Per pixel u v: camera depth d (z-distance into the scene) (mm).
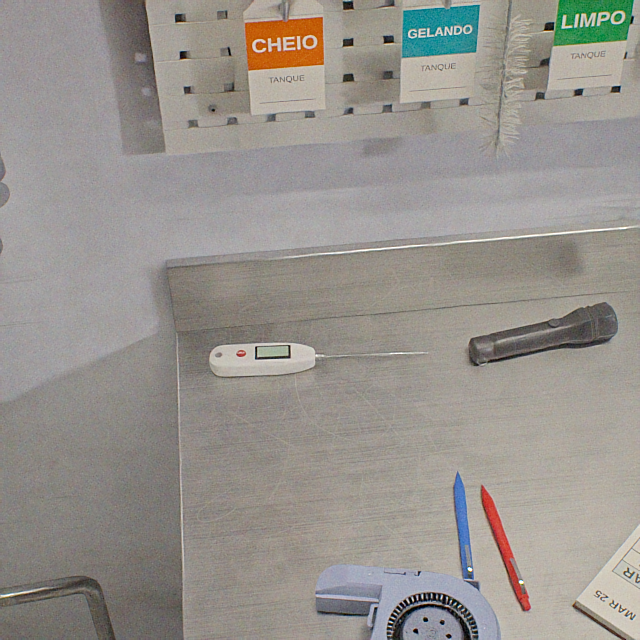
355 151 1211
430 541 1131
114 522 1609
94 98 1135
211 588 1100
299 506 1165
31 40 1085
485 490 1164
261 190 1234
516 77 1132
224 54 1084
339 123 1148
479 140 1218
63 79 1117
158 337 1370
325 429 1236
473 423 1236
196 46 1073
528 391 1267
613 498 1163
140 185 1213
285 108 1087
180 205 1237
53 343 1359
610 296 1370
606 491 1169
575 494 1167
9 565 1653
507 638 1055
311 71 1063
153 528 1628
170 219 1248
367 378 1286
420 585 1050
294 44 1042
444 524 1145
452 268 1319
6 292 1297
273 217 1261
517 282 1345
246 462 1207
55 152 1174
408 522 1148
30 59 1098
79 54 1100
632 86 1155
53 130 1155
